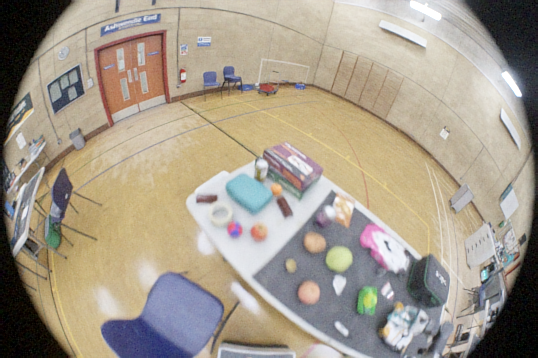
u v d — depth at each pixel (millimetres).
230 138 2406
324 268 547
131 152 1838
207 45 2912
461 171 3423
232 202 717
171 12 1517
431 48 2120
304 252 591
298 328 810
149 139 2125
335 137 3114
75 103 1132
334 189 889
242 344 619
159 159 1834
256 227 582
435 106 3574
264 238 579
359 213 779
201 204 678
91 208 1041
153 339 296
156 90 2926
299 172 745
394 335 255
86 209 998
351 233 681
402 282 480
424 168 3442
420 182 2687
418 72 3413
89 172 1360
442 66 2218
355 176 2249
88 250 726
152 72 2499
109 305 503
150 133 2254
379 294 452
